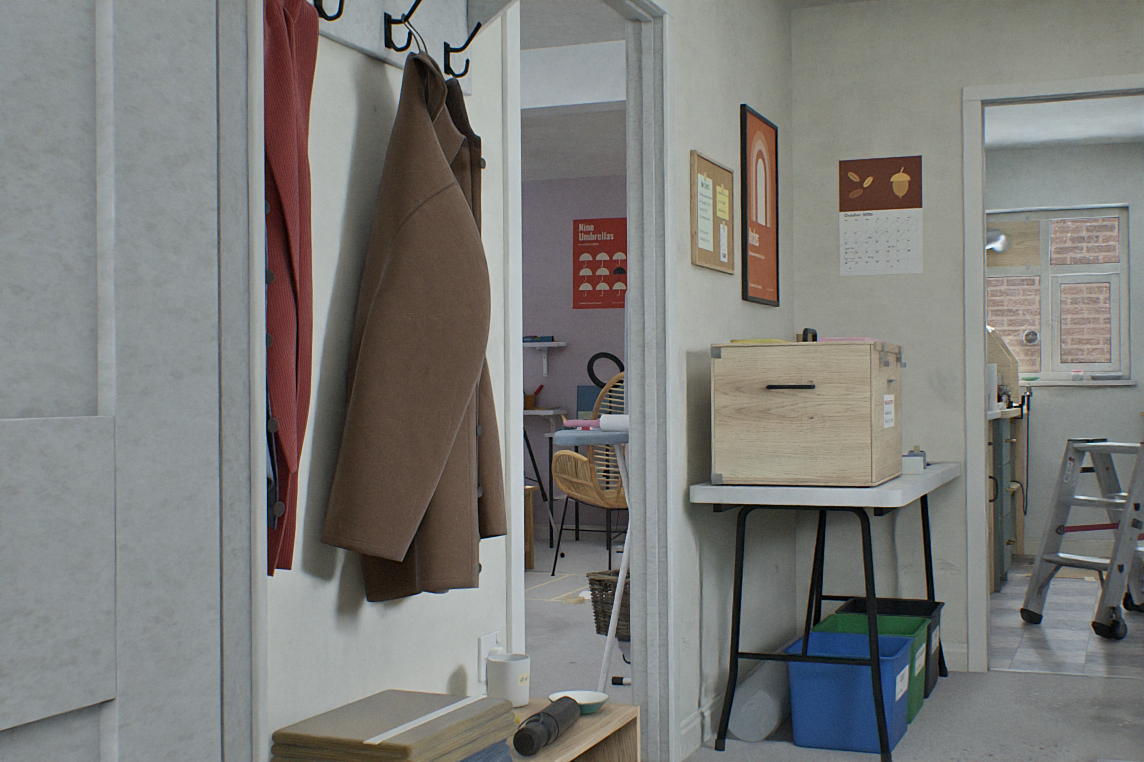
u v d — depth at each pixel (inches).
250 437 44.74
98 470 35.86
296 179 76.39
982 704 180.27
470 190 92.84
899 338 204.73
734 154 179.54
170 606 38.25
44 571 34.19
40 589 34.07
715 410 156.34
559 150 334.72
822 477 152.37
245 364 44.48
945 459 202.42
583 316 377.64
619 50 228.61
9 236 34.01
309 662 86.11
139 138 37.33
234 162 43.22
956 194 201.96
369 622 92.90
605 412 373.33
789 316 207.41
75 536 35.12
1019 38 198.99
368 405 86.54
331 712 82.97
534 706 102.80
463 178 92.89
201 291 39.54
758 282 188.40
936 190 202.94
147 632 37.42
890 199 205.05
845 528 207.41
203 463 39.54
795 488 151.87
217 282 40.19
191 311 39.14
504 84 113.19
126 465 36.76
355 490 85.56
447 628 103.41
